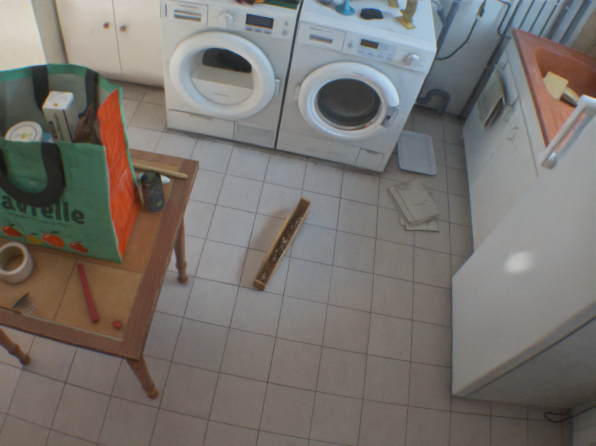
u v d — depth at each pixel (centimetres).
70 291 123.3
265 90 219.7
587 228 123.6
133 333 119.7
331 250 230.3
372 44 193.7
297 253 227.0
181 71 217.9
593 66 214.5
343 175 257.2
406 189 253.5
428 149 276.9
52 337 115.7
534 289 147.2
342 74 205.0
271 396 188.5
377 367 200.8
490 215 219.8
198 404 182.7
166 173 147.6
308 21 190.4
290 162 257.3
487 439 187.1
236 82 227.0
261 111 237.0
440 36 248.5
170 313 202.3
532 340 141.0
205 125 251.4
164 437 173.5
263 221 234.4
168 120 252.8
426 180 263.6
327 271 223.8
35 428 166.5
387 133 234.9
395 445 182.6
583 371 154.2
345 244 233.2
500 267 175.8
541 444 187.2
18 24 219.2
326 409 188.1
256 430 180.0
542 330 136.6
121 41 244.9
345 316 212.3
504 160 214.3
